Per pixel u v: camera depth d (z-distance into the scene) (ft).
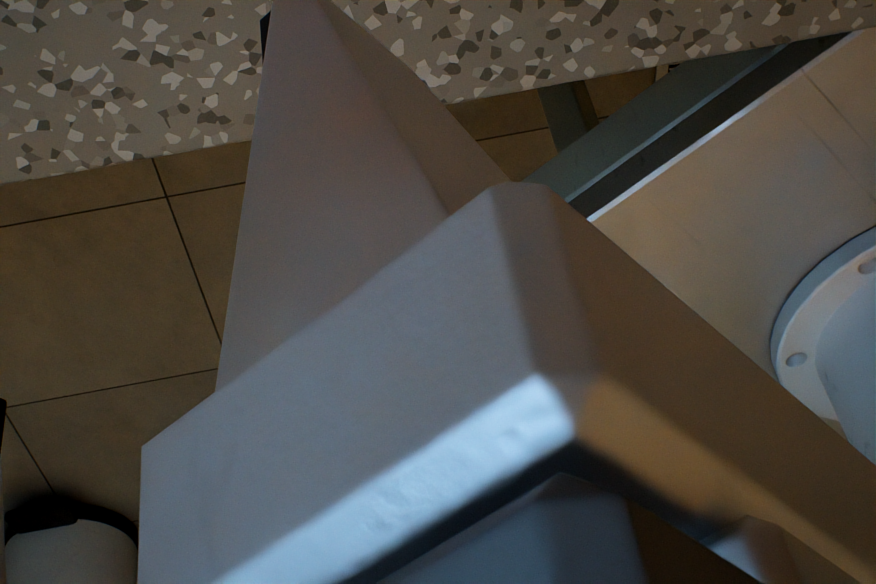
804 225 1.515
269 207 0.223
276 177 0.229
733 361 0.168
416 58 0.658
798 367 1.668
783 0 0.664
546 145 4.653
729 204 1.470
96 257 4.746
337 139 0.219
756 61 1.398
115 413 5.427
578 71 0.679
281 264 0.205
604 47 0.670
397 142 0.201
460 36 0.652
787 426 0.171
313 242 0.201
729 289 1.582
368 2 0.629
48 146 0.666
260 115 0.256
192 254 4.804
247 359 0.193
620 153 1.481
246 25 0.628
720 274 1.559
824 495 0.166
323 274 0.191
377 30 0.642
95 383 5.267
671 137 1.427
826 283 1.550
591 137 1.531
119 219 4.624
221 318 5.086
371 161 0.204
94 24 0.616
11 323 4.939
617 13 0.655
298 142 0.232
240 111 0.667
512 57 0.666
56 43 0.621
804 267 1.572
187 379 5.331
